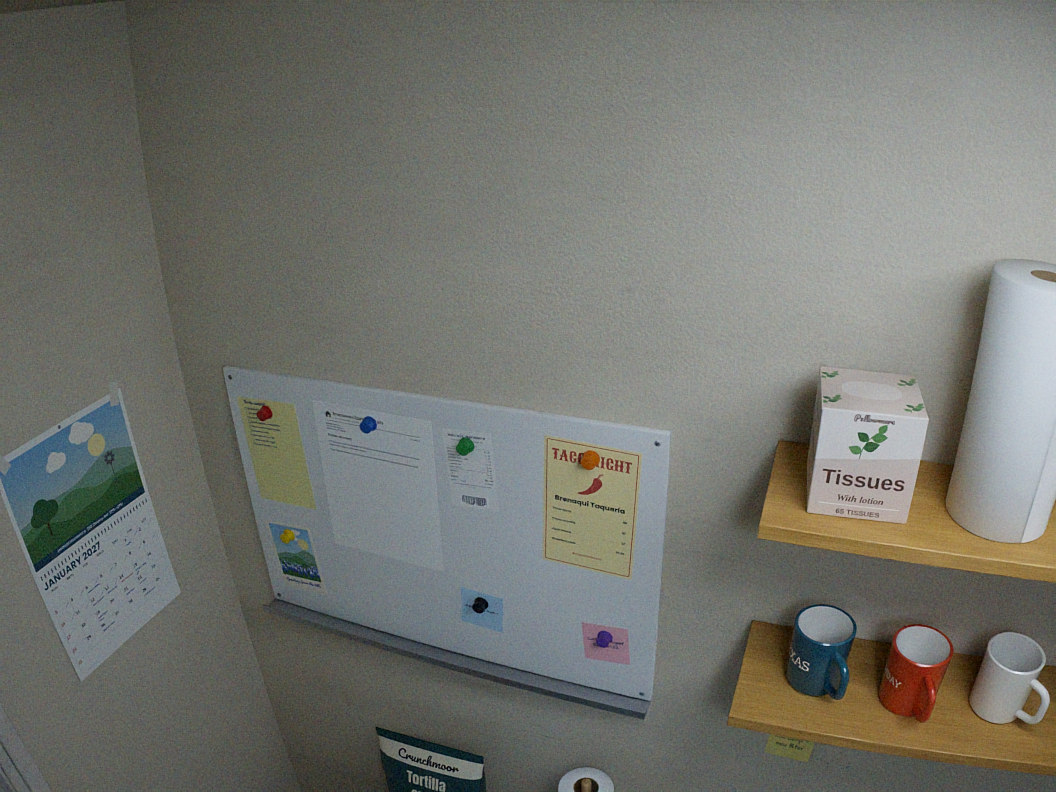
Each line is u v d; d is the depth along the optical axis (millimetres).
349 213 1092
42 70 972
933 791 1126
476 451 1165
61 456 1129
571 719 1355
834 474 804
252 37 1029
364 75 993
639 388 1035
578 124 918
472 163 991
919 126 769
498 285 1051
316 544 1395
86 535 1191
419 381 1167
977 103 732
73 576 1168
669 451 1047
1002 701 858
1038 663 860
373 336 1165
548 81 909
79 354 1142
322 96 1029
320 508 1350
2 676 1031
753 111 835
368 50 976
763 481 1021
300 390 1252
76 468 1161
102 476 1215
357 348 1186
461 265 1060
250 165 1122
